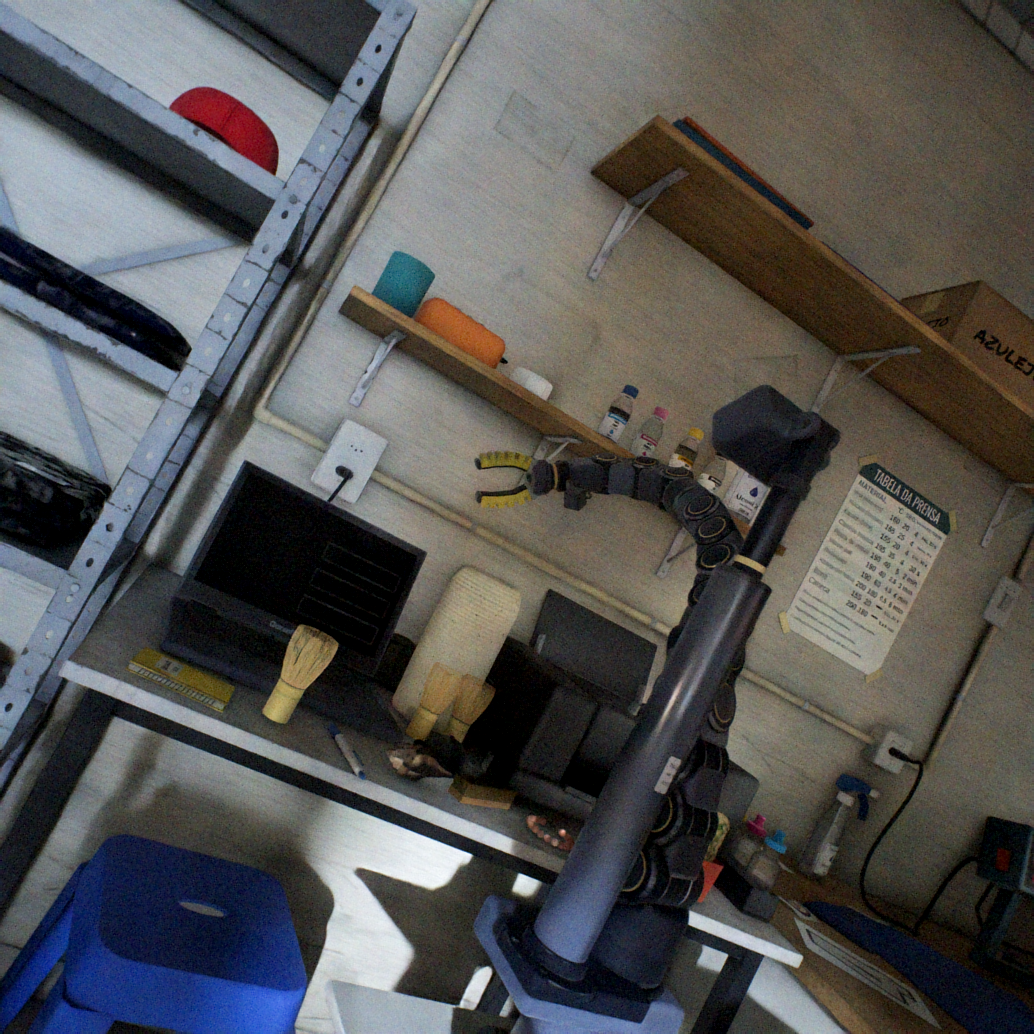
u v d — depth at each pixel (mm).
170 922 975
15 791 1321
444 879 1563
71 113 1216
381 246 1413
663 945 721
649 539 1626
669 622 1658
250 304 1013
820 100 1647
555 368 1531
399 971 1553
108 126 1180
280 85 1339
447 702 1129
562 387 1539
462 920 1582
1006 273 1834
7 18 908
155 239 1305
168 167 1232
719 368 1637
